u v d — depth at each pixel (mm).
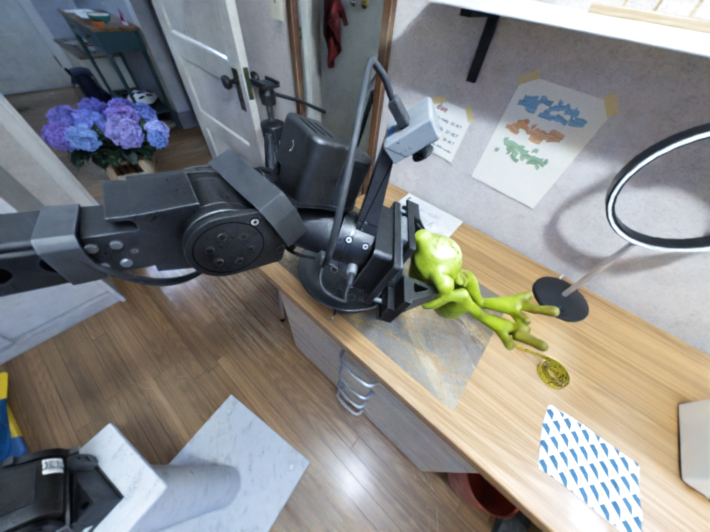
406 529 920
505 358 592
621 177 474
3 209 899
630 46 484
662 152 423
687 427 512
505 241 868
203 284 1489
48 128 1354
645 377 597
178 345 1254
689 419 518
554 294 706
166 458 980
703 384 600
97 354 1192
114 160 1518
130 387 1119
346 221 243
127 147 1535
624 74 507
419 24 683
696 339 671
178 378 1161
